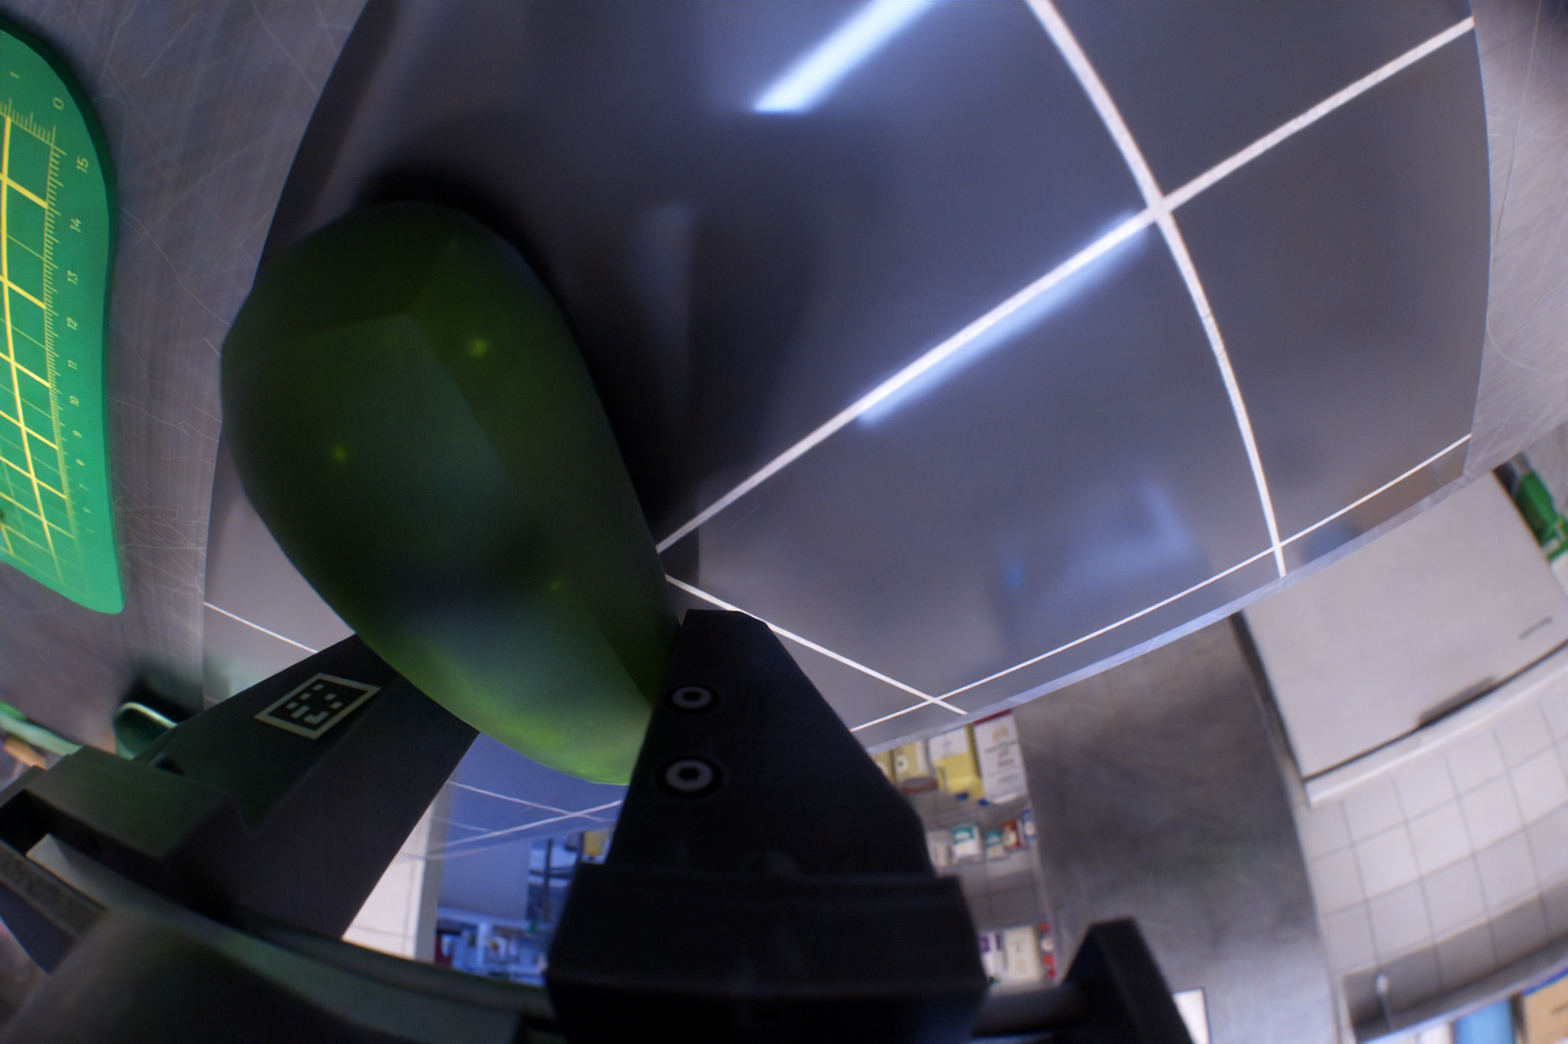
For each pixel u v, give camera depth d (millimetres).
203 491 112
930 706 215
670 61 60
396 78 56
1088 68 59
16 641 187
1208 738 1355
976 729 2251
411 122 61
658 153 69
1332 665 1254
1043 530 135
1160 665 1535
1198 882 1212
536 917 8625
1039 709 1752
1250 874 1127
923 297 88
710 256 82
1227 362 95
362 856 75
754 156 70
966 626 168
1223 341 92
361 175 66
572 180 71
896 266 84
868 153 70
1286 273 79
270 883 55
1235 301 85
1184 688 1458
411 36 52
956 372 99
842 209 77
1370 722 1122
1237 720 1317
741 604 155
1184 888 1230
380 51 53
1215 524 135
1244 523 135
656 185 73
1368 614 1219
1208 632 1467
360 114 59
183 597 150
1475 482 1058
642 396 102
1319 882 1416
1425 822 1224
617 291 85
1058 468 118
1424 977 995
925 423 108
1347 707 1183
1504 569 942
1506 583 929
